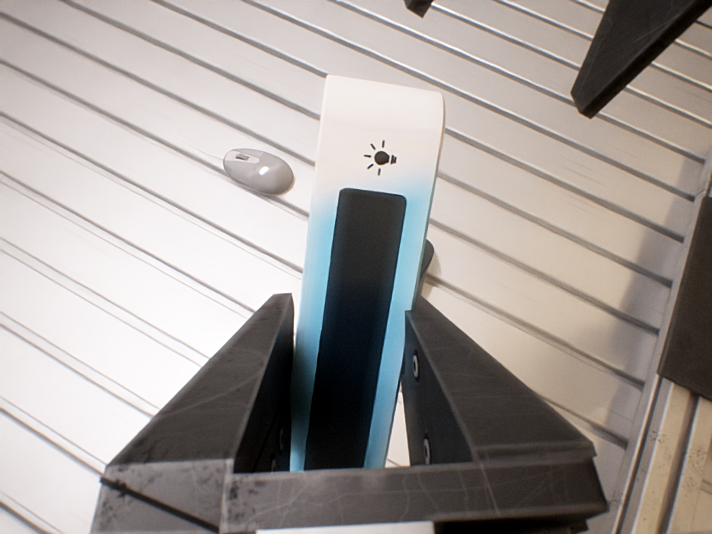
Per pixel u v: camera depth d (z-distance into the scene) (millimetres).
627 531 336
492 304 433
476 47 550
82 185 456
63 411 378
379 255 133
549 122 515
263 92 518
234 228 447
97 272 424
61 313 408
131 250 446
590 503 62
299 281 431
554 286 455
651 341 427
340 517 60
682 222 476
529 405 82
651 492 341
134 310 412
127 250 446
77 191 453
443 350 107
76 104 505
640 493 344
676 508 338
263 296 424
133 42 526
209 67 528
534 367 412
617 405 404
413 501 62
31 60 510
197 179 465
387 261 134
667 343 379
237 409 83
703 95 543
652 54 113
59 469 362
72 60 512
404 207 130
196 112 509
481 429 75
